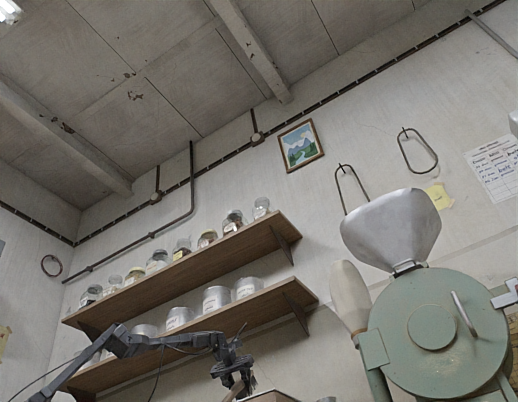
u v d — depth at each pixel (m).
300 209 2.138
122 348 1.185
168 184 2.931
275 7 2.409
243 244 1.996
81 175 3.121
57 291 2.836
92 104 2.695
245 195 2.427
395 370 1.058
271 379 1.711
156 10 2.332
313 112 2.511
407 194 1.260
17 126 2.748
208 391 1.839
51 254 2.931
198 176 2.783
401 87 2.231
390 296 1.170
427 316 1.078
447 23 2.313
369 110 2.265
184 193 2.766
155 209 2.846
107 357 2.032
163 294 2.220
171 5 2.323
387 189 1.920
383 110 2.209
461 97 1.982
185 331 1.821
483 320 1.014
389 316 1.141
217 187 2.611
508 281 1.022
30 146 2.874
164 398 1.946
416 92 2.153
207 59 2.585
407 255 1.253
